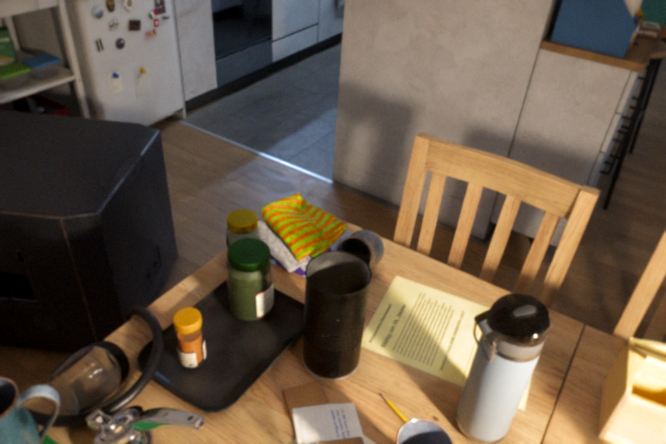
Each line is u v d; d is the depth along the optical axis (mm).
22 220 1502
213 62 3271
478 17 2017
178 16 2918
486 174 1228
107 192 1592
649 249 2493
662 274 1082
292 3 3706
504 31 1990
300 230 1136
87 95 2698
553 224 1194
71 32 2524
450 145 1235
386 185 2630
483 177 1235
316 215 1222
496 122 2173
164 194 2016
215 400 867
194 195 2620
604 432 849
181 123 3200
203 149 2974
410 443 749
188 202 2572
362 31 2305
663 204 2806
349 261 885
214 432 830
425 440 740
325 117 3376
